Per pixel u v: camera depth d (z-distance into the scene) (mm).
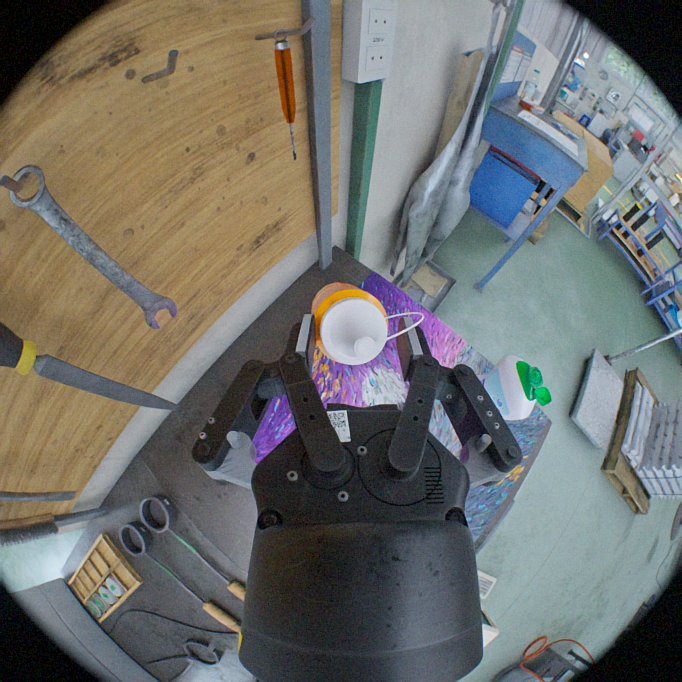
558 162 605
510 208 1000
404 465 79
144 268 222
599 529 932
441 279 1489
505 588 892
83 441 254
